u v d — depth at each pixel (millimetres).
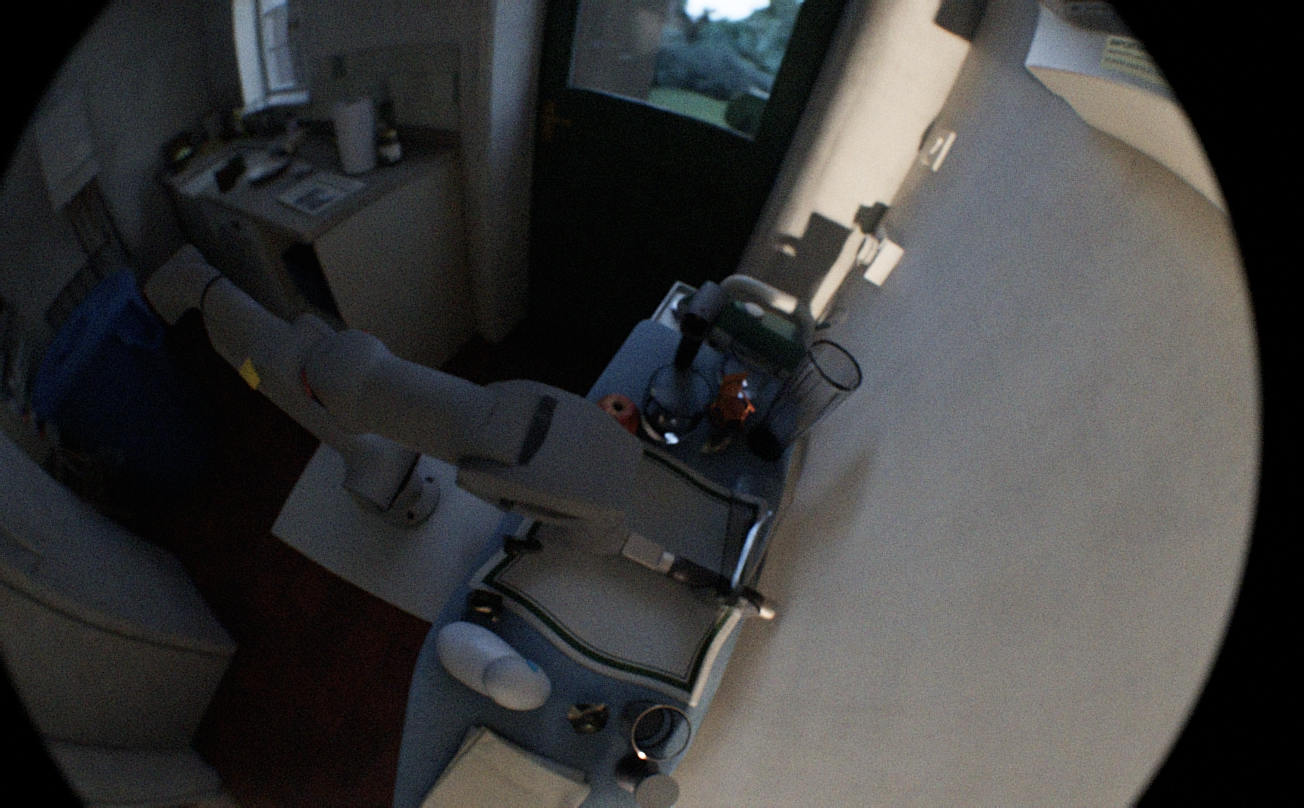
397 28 723
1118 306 97
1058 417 151
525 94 980
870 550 330
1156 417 62
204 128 1168
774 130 834
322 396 253
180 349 1444
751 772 273
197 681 621
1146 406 71
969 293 305
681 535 498
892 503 331
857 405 517
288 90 1174
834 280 876
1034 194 192
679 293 813
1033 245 199
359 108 753
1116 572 68
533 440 260
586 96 972
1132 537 65
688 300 735
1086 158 103
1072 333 146
